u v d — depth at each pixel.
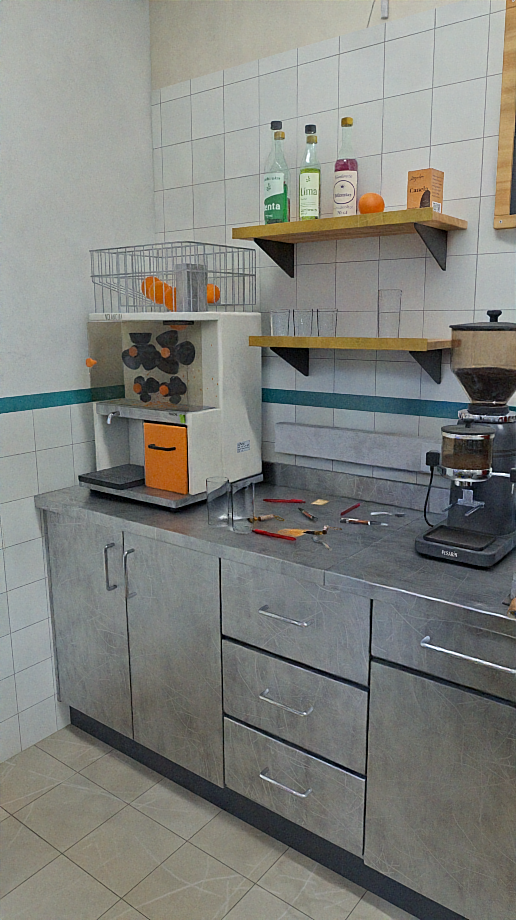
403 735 1.554
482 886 1.492
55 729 2.450
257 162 2.221
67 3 2.137
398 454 2.026
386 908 1.707
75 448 2.373
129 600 2.087
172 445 2.086
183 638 1.963
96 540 2.138
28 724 2.351
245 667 1.828
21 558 2.249
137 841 1.935
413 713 1.527
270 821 1.941
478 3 1.728
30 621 2.308
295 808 1.803
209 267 2.419
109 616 2.163
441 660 1.461
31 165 2.108
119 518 2.004
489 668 1.396
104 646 2.207
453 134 1.823
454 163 1.835
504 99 1.702
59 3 2.114
